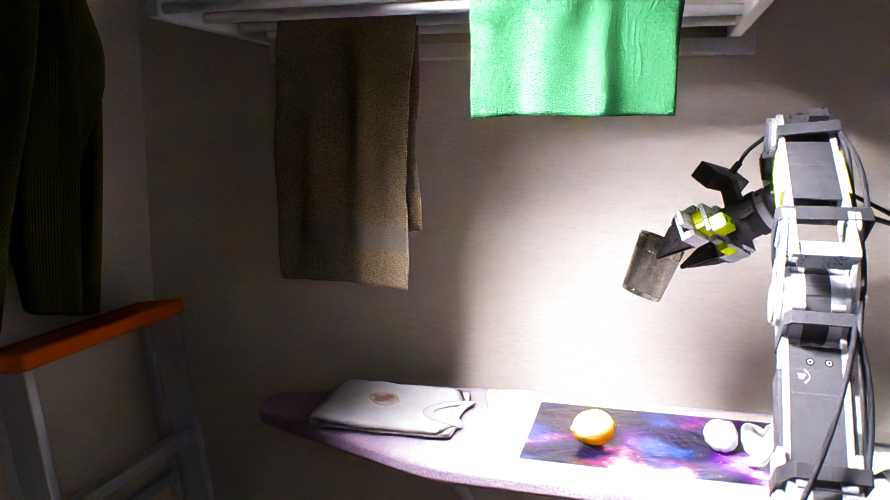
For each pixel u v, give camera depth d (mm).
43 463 1122
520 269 1341
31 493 1138
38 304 1152
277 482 1554
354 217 1164
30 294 1148
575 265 1312
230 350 1536
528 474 995
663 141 1240
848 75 1148
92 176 1233
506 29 869
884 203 1161
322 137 1156
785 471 655
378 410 1195
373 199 1155
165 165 1511
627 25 832
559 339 1341
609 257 1294
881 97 1140
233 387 1548
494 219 1340
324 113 1149
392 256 1163
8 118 1064
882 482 964
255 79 1426
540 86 852
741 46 1134
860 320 705
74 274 1165
